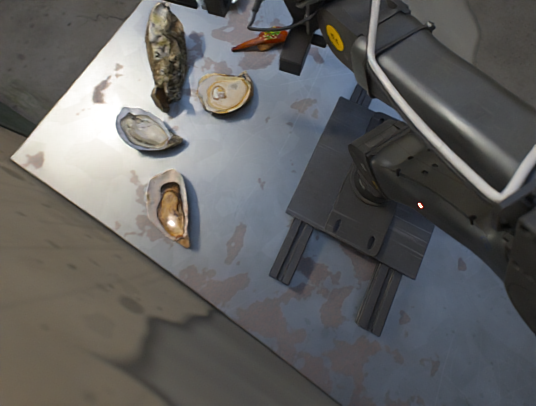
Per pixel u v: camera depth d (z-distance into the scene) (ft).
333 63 2.445
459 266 2.151
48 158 2.329
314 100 2.388
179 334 1.458
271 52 2.469
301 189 2.141
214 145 2.331
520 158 0.900
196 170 2.296
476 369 2.038
